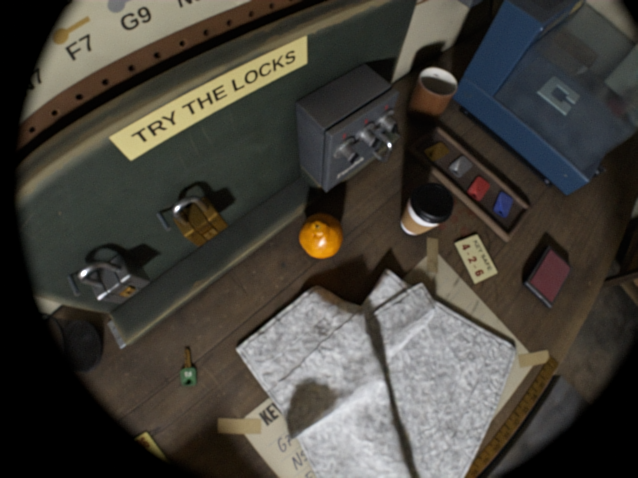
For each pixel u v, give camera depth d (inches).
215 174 13.47
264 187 17.85
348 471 13.21
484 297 18.44
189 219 13.33
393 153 22.97
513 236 20.69
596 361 49.26
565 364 48.92
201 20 9.81
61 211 8.49
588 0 26.58
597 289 19.33
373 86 14.68
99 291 11.34
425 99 22.00
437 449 14.02
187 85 9.05
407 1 13.97
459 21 27.22
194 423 13.62
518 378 16.22
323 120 13.34
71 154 7.56
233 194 15.89
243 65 10.05
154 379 14.35
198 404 14.11
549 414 15.60
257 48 10.08
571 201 22.70
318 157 15.59
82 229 9.72
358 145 16.08
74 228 9.38
